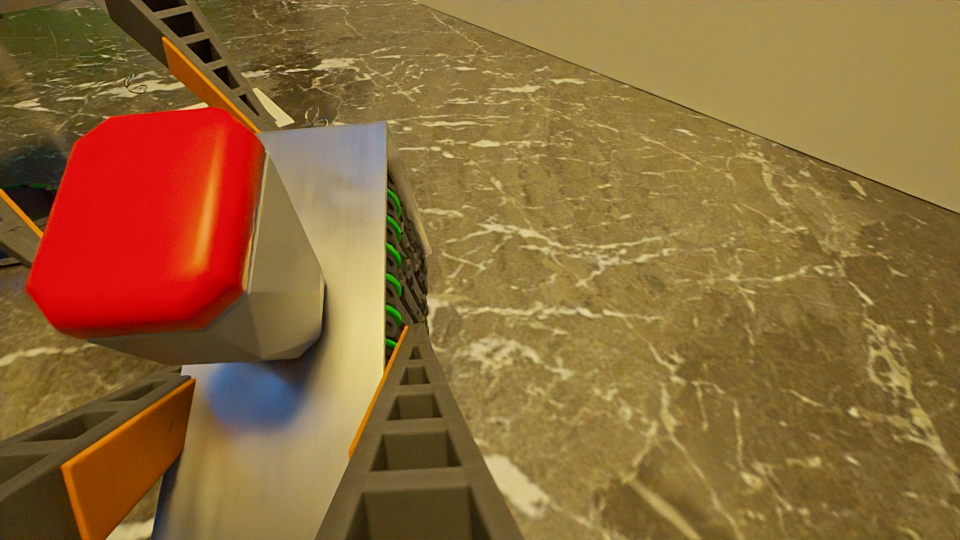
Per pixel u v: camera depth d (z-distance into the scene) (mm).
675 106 491
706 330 284
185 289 51
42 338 275
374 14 686
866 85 371
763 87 426
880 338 282
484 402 249
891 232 351
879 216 364
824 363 269
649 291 307
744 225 355
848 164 406
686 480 222
